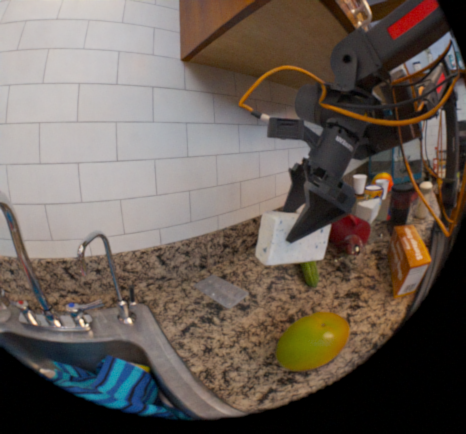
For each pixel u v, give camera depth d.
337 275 0.280
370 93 0.191
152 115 0.388
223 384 0.091
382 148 0.228
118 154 0.352
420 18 0.060
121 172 0.353
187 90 0.430
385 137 0.216
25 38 0.257
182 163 0.415
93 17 0.329
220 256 0.437
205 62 0.438
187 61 0.429
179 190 0.408
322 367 0.064
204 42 0.342
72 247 0.291
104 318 0.222
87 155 0.323
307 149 0.668
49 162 0.287
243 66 0.462
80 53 0.319
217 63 0.445
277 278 0.338
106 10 0.342
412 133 0.165
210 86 0.461
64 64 0.304
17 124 0.258
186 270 0.390
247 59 0.419
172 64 0.415
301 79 0.540
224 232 0.446
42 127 0.284
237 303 0.280
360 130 0.186
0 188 0.231
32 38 0.266
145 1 0.387
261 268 0.391
